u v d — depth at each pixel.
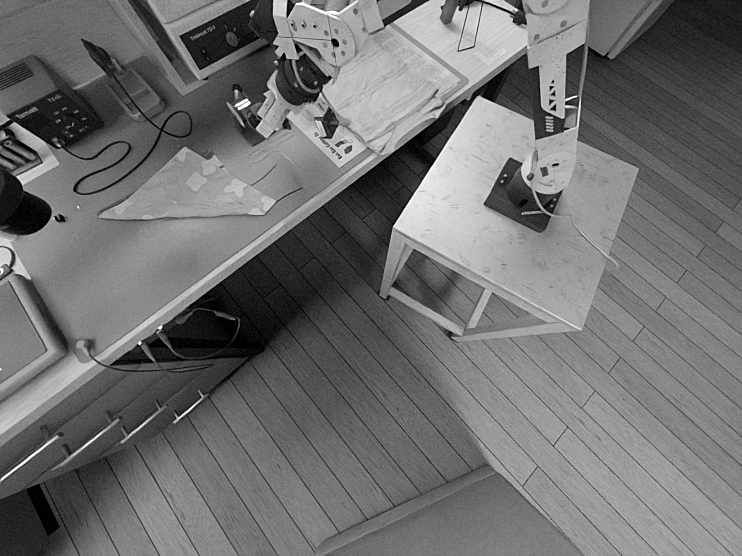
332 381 1.190
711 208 1.505
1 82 0.498
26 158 0.558
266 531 1.026
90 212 0.527
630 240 1.434
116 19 0.592
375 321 1.273
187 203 0.534
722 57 1.876
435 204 0.570
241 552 1.006
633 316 1.311
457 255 0.537
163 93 0.622
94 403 0.576
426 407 1.168
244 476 1.077
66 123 0.538
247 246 0.516
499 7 0.739
